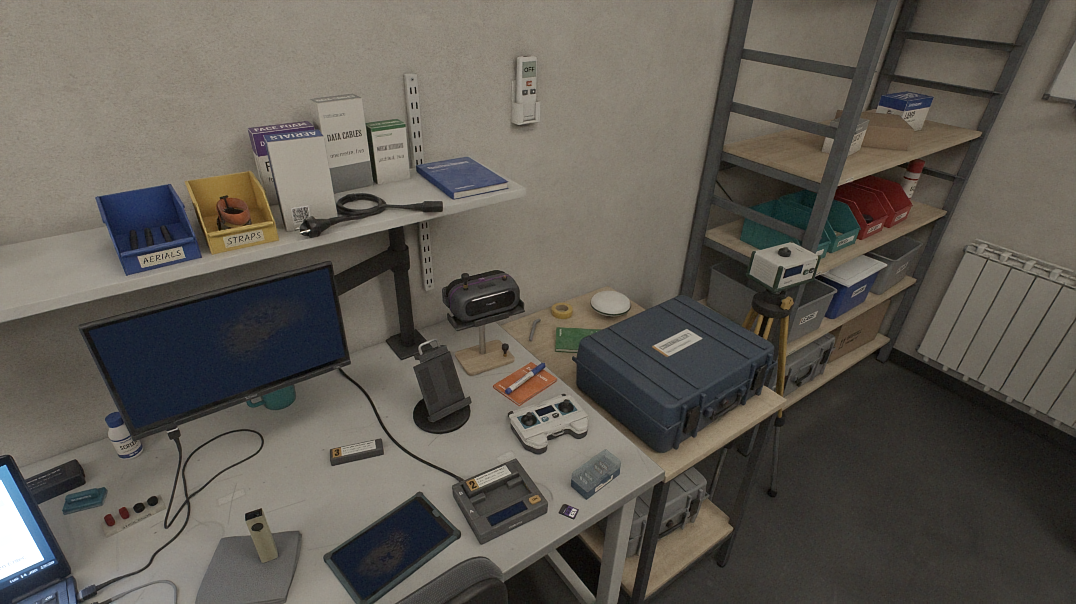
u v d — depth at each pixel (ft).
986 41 6.758
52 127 3.066
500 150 4.796
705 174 6.480
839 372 8.048
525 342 5.339
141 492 3.574
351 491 3.617
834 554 6.117
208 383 3.223
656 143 5.874
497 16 4.248
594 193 5.675
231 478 3.681
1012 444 7.562
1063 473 7.163
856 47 7.233
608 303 5.580
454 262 5.042
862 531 6.368
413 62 4.036
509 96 4.613
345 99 3.618
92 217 3.348
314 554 3.244
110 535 3.308
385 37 3.850
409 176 4.103
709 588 5.756
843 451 7.376
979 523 6.501
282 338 3.364
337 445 3.941
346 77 3.819
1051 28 6.452
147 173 3.408
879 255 7.565
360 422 4.133
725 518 5.689
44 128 3.049
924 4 7.341
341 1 3.599
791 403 7.472
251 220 3.416
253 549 3.216
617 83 5.212
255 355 3.313
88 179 3.257
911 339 8.693
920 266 8.119
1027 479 7.065
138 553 3.225
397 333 5.027
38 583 2.981
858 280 6.965
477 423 4.153
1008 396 7.590
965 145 7.421
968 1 6.974
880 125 6.306
